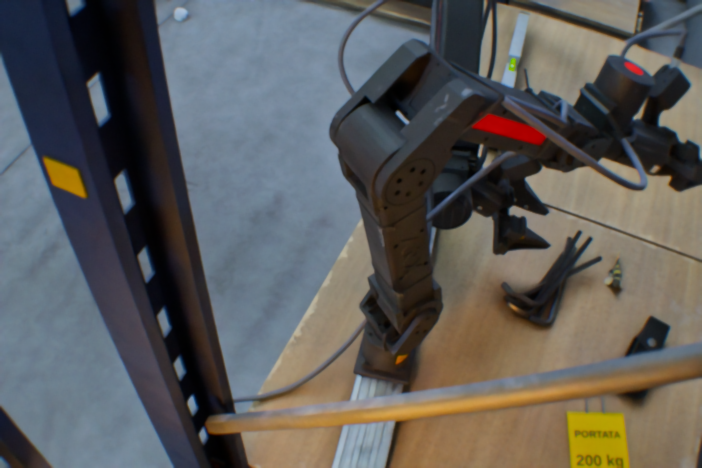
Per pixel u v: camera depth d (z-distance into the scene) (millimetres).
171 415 536
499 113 585
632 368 301
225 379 605
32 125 319
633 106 704
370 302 825
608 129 725
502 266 992
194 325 554
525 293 934
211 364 596
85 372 1409
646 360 298
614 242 1026
